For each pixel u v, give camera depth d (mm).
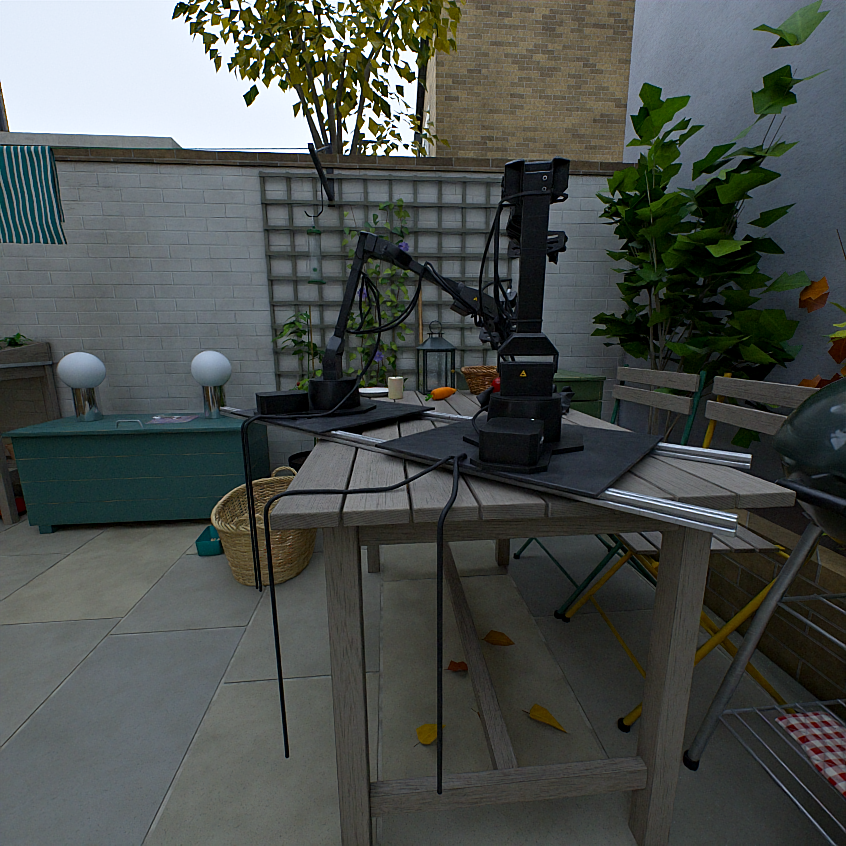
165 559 1829
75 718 1059
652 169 2054
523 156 6515
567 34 6231
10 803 865
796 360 1614
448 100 6266
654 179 1936
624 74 6409
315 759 950
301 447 2709
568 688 1141
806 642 1123
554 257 1058
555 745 979
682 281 1762
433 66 6392
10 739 1007
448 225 2517
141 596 1564
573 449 665
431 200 2480
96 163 2291
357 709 649
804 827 811
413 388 2696
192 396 2584
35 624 1412
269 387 2614
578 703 1094
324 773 919
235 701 1105
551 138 6499
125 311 2453
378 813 708
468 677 1177
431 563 1778
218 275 2459
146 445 2038
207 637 1345
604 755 957
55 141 3933
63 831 814
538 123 6440
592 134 6540
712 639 974
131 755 963
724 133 1924
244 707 1086
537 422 633
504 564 1755
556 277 2636
